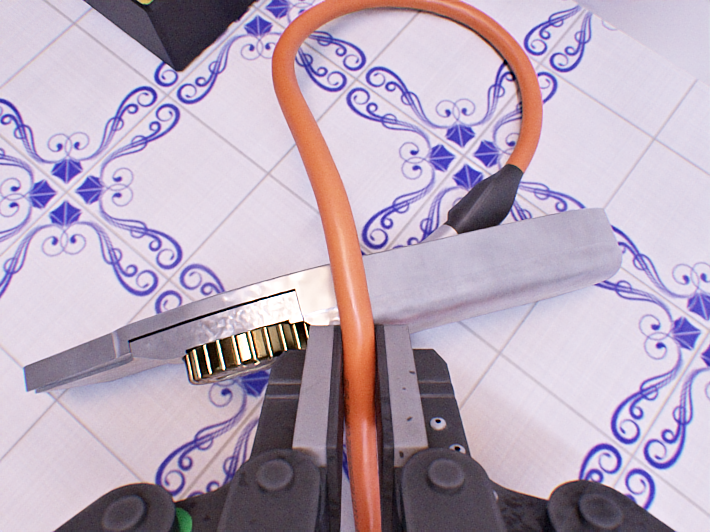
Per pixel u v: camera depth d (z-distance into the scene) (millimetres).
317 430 83
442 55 190
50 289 165
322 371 96
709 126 183
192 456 152
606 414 157
